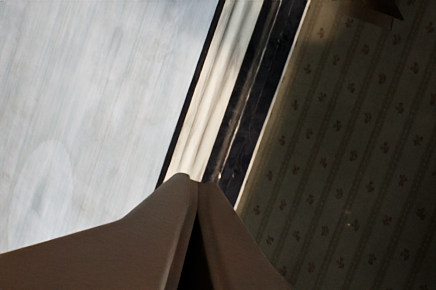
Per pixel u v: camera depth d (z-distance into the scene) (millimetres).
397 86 3438
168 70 1643
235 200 1721
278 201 3828
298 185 3754
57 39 1959
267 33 1618
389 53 3490
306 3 1656
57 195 1867
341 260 3523
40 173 1931
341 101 3642
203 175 1652
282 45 1657
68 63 1909
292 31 1660
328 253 3578
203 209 99
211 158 1650
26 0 2093
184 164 1610
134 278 69
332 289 3536
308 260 3652
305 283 3646
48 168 1909
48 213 1884
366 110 3537
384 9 3251
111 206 1716
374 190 3451
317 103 3739
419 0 3415
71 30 1920
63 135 1883
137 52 1724
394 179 3387
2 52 2146
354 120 3576
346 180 3563
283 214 3795
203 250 86
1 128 2094
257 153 3966
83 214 1784
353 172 3542
